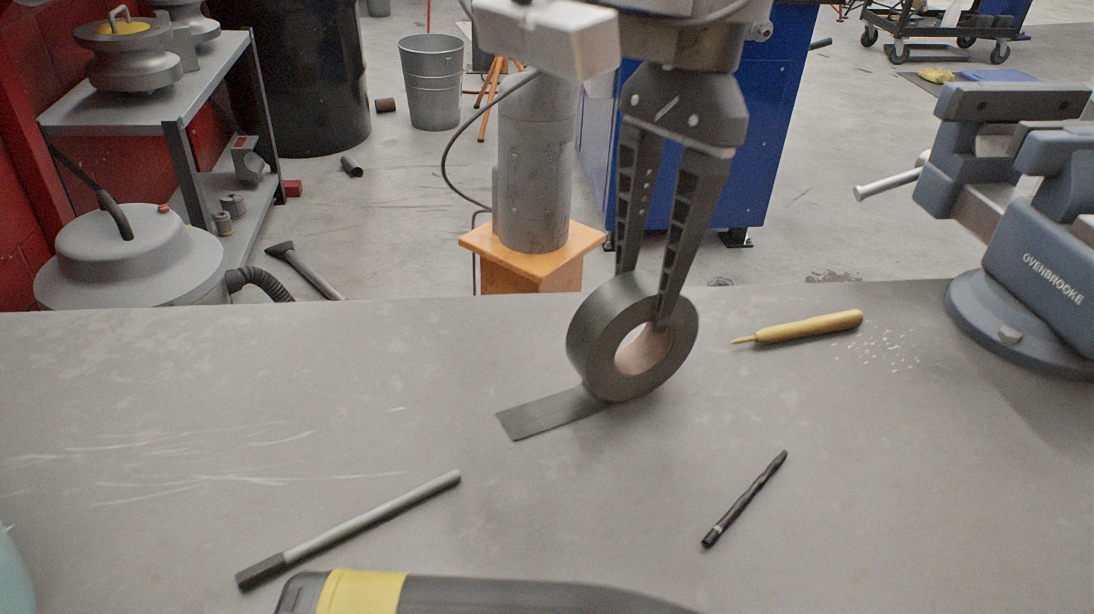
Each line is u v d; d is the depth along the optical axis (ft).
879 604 1.259
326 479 1.433
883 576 1.306
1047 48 15.852
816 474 1.500
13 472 1.413
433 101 10.110
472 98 11.642
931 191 2.229
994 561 1.343
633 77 1.392
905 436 1.604
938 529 1.398
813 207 8.962
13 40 5.060
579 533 1.354
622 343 1.835
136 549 1.284
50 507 1.350
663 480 1.469
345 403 1.612
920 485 1.488
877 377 1.769
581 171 9.533
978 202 2.088
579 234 2.993
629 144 1.443
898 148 10.682
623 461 1.507
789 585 1.282
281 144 9.325
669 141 7.063
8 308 4.886
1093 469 1.547
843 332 1.916
